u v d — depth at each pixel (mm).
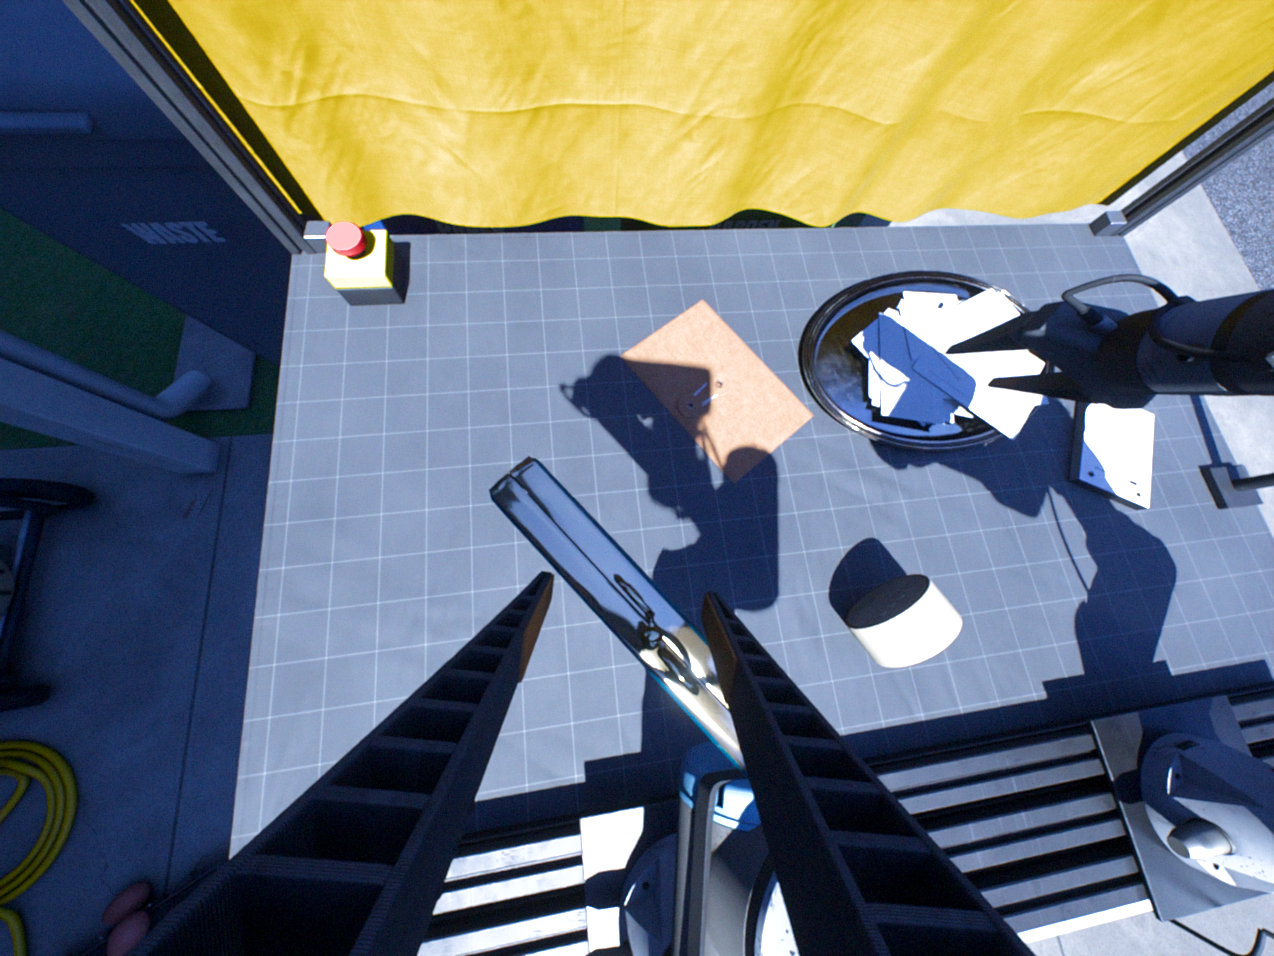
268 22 379
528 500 145
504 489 145
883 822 72
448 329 549
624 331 574
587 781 431
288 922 50
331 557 463
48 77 514
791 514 528
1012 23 450
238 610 1156
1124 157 623
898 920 53
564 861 384
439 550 476
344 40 404
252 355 1336
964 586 526
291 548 461
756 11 404
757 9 403
